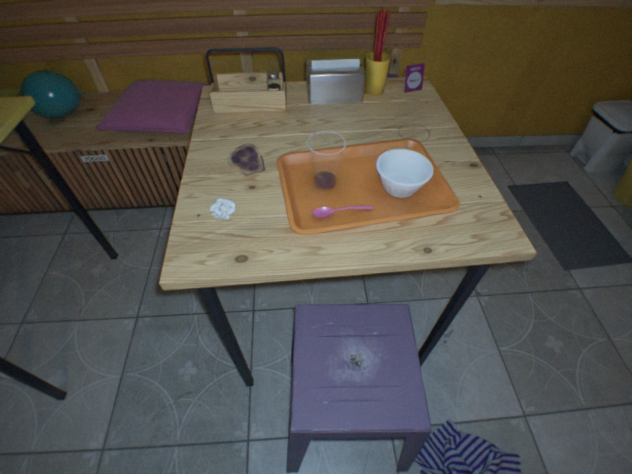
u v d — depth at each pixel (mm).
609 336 1334
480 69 1726
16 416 1136
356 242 669
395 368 812
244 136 886
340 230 688
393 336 862
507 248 662
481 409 1167
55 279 1483
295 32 1536
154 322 1363
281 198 744
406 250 658
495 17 1541
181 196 746
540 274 1516
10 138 1418
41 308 1394
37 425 1121
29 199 1599
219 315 799
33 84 1358
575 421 1140
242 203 734
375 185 769
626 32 1621
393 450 1092
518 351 1296
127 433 1113
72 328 1342
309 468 1058
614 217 1738
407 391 780
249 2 1397
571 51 1681
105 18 1431
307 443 802
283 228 691
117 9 1376
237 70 1646
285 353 1289
